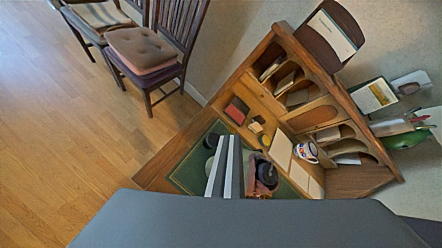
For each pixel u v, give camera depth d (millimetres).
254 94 640
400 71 390
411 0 289
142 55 619
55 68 849
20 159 588
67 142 723
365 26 377
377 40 380
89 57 951
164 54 696
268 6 503
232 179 50
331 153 614
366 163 526
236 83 615
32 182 579
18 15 854
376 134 381
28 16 890
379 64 414
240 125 482
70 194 636
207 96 1224
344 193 519
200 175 347
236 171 54
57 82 822
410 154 465
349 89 455
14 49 761
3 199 504
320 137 600
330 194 565
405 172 444
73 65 921
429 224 315
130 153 877
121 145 870
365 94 412
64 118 763
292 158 578
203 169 359
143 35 695
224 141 85
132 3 762
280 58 552
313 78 428
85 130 797
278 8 488
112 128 885
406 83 380
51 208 576
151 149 959
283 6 474
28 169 590
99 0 752
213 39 769
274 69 535
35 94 731
